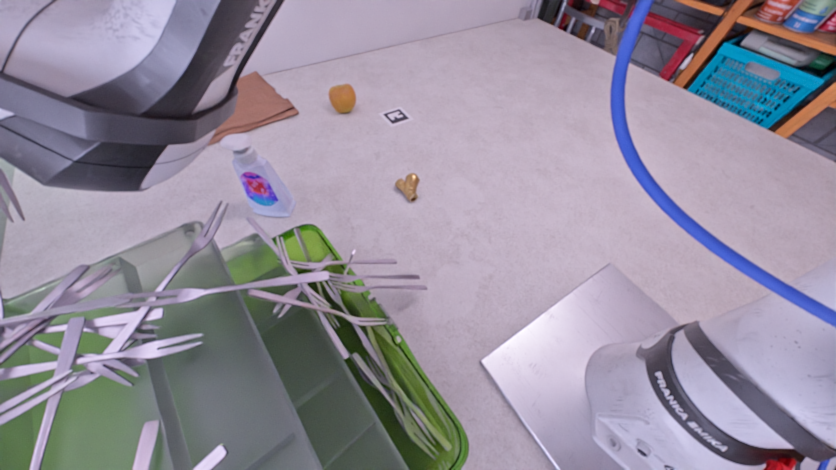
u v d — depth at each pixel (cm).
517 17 122.2
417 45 102.3
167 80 11.6
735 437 25.8
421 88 85.8
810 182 69.9
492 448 36.6
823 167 73.6
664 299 49.9
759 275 10.9
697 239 11.6
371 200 59.5
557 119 80.0
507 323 46.1
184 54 11.2
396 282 49.2
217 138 66.7
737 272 53.9
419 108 79.7
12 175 171.2
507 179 65.2
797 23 104.8
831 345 20.4
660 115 83.8
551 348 43.2
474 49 102.7
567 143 73.9
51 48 10.5
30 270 47.1
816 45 101.6
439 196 61.1
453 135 73.5
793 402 20.7
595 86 91.8
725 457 27.3
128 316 24.0
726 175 69.8
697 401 26.8
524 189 63.6
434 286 49.1
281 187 52.4
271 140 68.8
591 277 50.6
